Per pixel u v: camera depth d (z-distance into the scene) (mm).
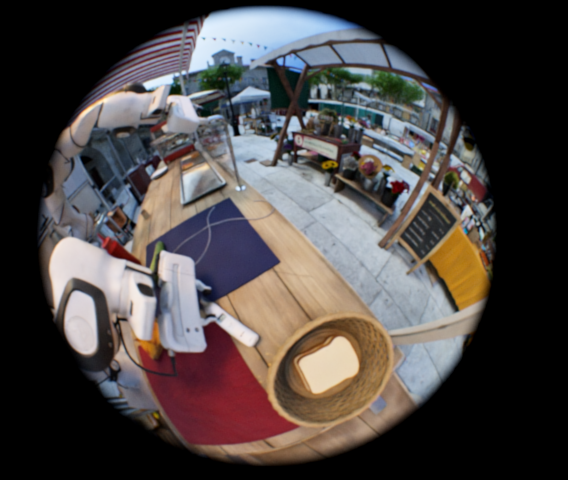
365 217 1550
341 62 674
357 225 1482
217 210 492
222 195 560
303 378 159
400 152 3189
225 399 138
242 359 207
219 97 3393
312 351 192
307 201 1816
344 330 216
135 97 86
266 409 123
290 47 417
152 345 189
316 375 152
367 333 173
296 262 341
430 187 528
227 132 372
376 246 1268
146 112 135
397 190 934
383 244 1210
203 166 837
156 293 302
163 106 138
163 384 133
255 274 327
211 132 498
